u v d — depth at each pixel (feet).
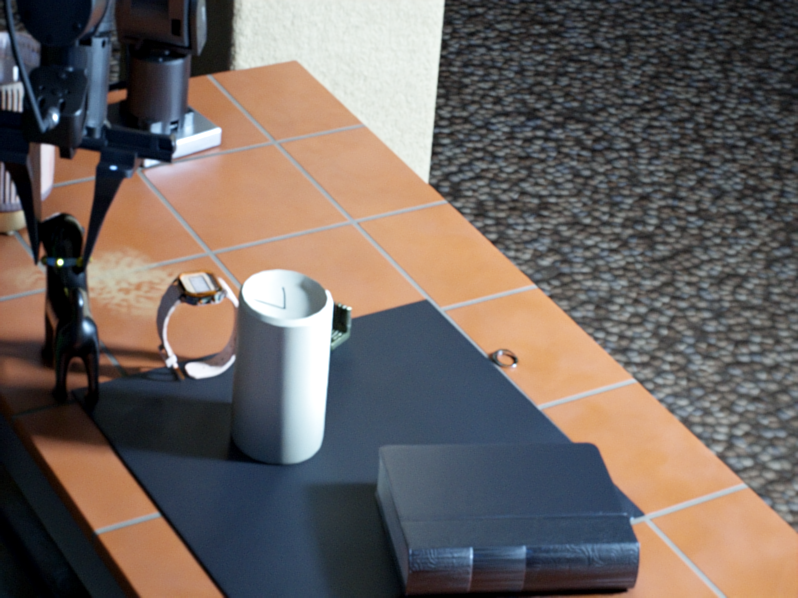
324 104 7.734
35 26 5.769
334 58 8.384
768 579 5.838
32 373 6.209
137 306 6.551
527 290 6.883
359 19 8.386
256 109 7.645
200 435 6.054
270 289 6.010
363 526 5.812
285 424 5.942
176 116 7.309
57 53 5.975
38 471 6.014
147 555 5.620
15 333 6.361
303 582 5.597
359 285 6.792
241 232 6.965
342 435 6.133
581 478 5.883
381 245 7.001
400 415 6.244
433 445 5.928
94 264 6.705
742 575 5.840
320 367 5.947
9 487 7.498
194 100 7.645
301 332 5.860
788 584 5.831
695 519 6.017
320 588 5.585
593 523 5.729
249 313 5.872
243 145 7.425
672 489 6.118
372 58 8.478
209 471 5.927
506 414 6.309
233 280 6.731
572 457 5.957
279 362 5.878
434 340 6.579
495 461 5.901
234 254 6.853
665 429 6.352
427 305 6.732
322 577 5.622
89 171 7.165
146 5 7.088
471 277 6.907
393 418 6.228
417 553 5.554
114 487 5.832
